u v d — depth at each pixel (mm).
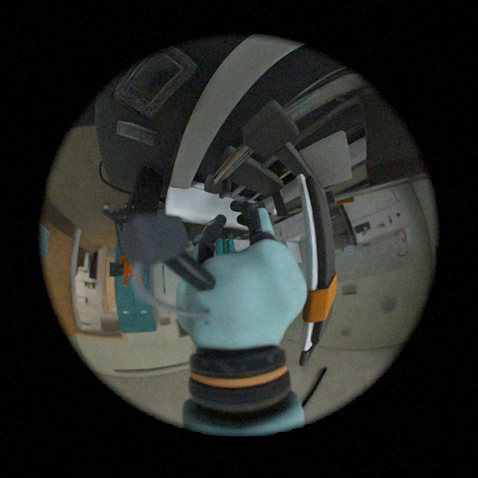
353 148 134
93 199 668
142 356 966
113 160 125
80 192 475
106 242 1931
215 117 95
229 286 56
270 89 84
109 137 80
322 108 96
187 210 207
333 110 76
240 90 66
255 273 62
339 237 1657
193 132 109
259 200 397
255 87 82
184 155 140
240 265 67
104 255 2054
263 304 52
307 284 84
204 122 99
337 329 1334
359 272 1288
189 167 165
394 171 63
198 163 165
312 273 83
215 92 65
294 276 62
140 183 156
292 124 53
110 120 56
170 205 189
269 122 53
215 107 83
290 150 79
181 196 206
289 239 1963
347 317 1262
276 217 2130
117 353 676
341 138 61
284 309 51
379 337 577
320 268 87
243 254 76
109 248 2390
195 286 55
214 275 65
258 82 74
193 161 156
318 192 99
